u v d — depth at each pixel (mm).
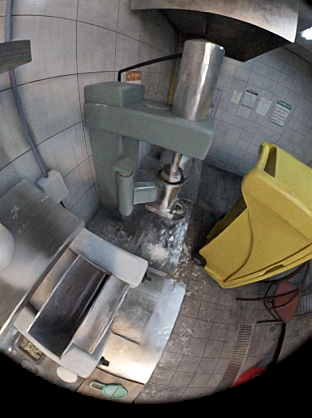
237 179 2585
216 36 978
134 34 560
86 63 414
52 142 431
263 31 519
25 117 299
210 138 343
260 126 1939
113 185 670
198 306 975
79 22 283
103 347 204
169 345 676
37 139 367
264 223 628
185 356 574
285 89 1385
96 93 399
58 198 479
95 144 545
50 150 434
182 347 654
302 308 490
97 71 485
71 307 231
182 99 352
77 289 255
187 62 288
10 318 92
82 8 252
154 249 750
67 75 370
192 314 914
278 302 603
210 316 883
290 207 475
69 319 218
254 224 684
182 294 512
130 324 376
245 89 1721
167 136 391
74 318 228
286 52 1038
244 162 2462
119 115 409
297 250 471
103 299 265
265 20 252
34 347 175
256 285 1078
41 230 247
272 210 572
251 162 2390
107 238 766
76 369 93
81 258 264
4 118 240
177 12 615
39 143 380
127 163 524
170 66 1309
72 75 388
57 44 273
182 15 650
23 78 242
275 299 634
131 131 429
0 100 210
